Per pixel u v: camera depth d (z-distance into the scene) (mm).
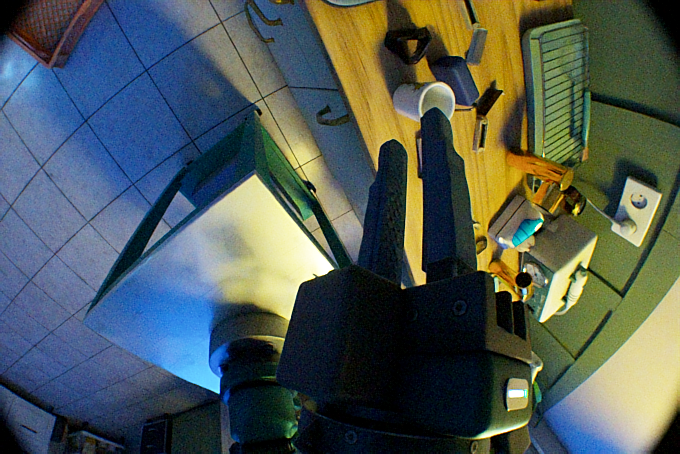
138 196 948
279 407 279
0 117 545
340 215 1304
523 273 434
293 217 320
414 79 280
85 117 720
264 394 285
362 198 681
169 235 297
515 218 425
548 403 1043
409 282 911
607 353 552
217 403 1855
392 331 67
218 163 798
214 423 1656
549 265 460
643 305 393
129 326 315
